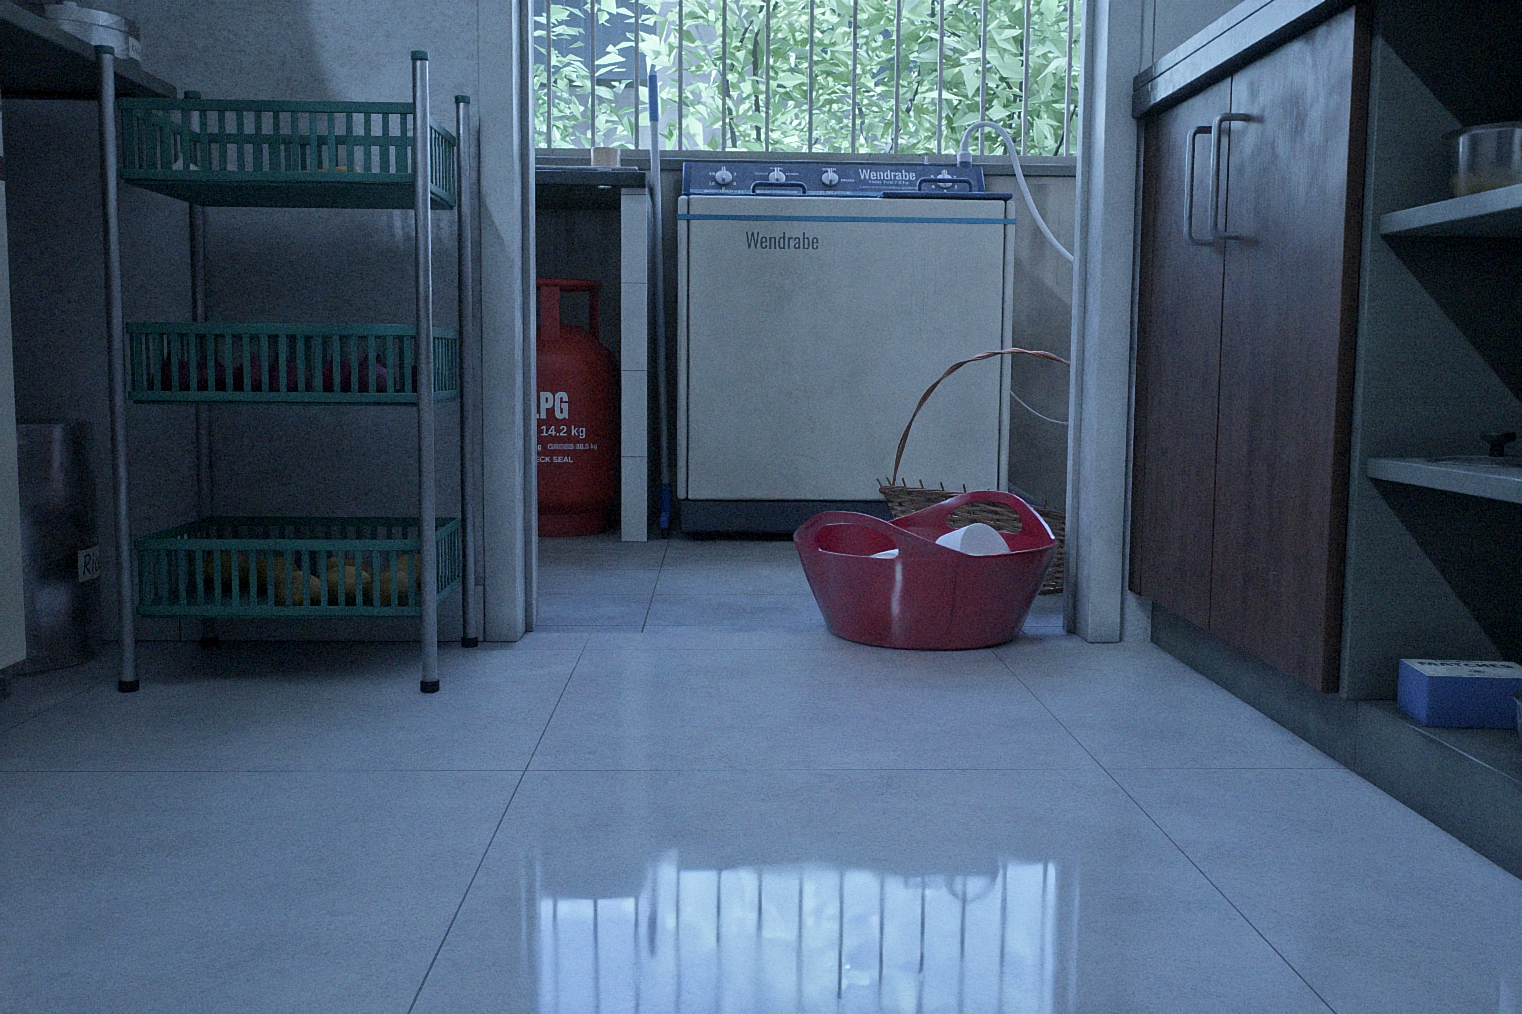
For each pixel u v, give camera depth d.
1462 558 1.392
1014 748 1.503
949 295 3.174
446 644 2.026
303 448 2.017
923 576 1.949
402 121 1.677
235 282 1.989
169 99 1.662
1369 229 1.355
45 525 1.805
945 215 3.155
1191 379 1.810
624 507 3.198
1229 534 1.672
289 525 1.974
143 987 0.911
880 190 3.513
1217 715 1.655
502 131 1.970
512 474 2.020
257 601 1.830
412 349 2.009
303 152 1.924
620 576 2.688
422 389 1.693
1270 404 1.549
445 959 0.959
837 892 1.088
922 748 1.500
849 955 0.972
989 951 0.981
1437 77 1.342
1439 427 1.377
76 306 1.984
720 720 1.609
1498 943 1.002
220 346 1.998
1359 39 1.349
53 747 1.470
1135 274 2.042
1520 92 1.347
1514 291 1.366
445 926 1.015
